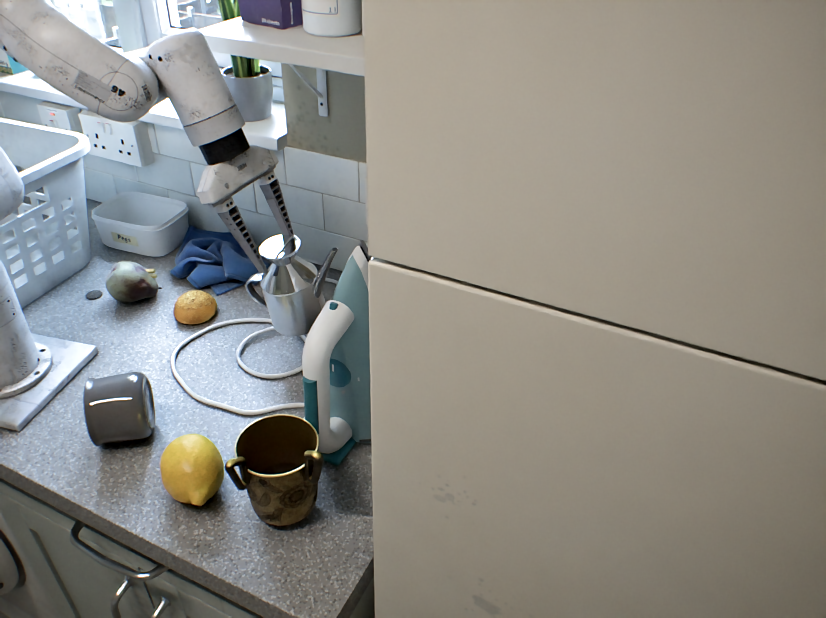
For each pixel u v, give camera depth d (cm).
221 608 88.8
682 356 39.6
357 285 79.6
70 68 72.5
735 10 29.2
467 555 59.9
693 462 43.3
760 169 32.2
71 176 114.2
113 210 134.5
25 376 96.1
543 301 41.9
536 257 40.4
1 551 122.6
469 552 59.5
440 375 49.4
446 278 45.0
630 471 46.1
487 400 48.6
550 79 34.4
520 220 39.6
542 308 42.4
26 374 96.1
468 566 60.8
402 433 54.8
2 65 140.8
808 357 36.1
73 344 104.2
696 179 33.8
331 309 77.9
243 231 89.9
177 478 77.6
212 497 82.5
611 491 47.9
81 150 112.9
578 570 54.2
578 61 33.3
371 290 47.9
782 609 46.7
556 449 48.1
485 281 43.1
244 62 114.3
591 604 55.8
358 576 74.1
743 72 30.4
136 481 84.2
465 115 37.6
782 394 38.0
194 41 79.7
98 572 106.2
